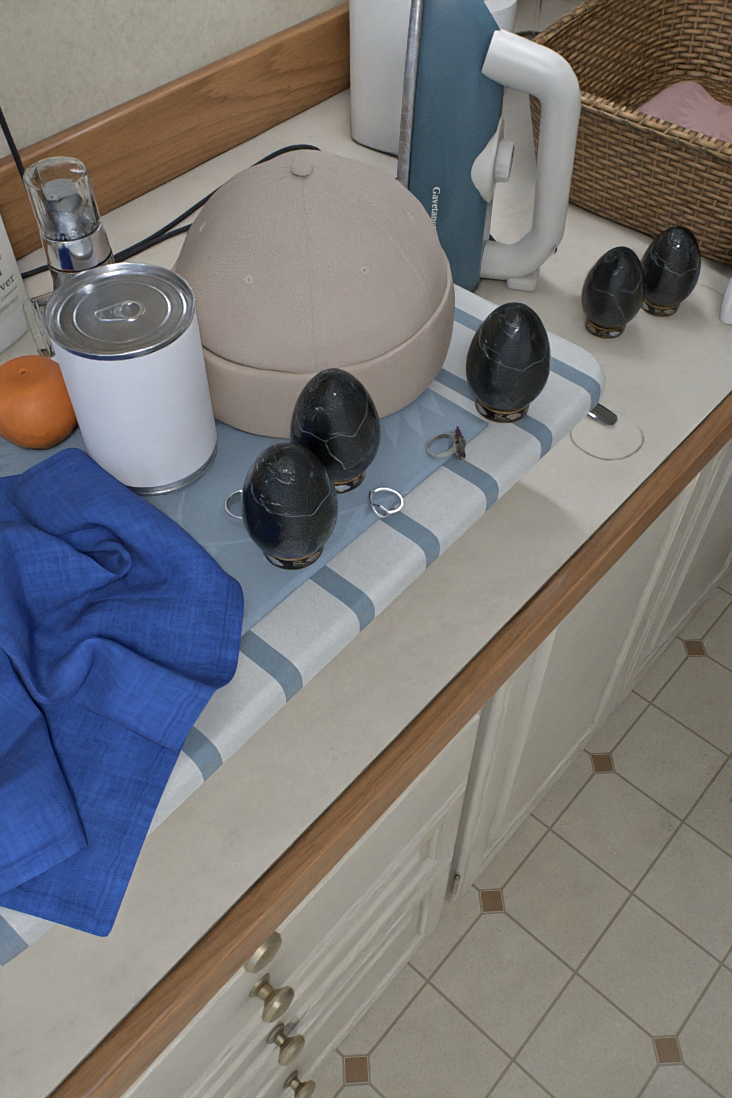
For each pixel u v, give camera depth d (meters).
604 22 1.016
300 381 0.566
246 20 0.988
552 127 0.758
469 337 0.672
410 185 0.791
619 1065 1.291
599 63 1.039
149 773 0.460
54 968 0.508
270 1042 0.871
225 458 0.594
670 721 1.620
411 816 0.832
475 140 0.767
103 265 0.533
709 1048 1.305
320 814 0.564
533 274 0.876
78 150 0.894
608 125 0.864
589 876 1.453
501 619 0.651
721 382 0.805
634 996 1.346
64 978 0.504
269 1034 0.870
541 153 0.782
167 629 0.497
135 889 0.534
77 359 0.493
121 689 0.462
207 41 0.965
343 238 0.554
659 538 1.024
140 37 0.904
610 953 1.382
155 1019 0.492
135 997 0.499
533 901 1.429
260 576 0.535
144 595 0.508
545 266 0.908
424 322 0.595
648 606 1.199
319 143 1.050
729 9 1.094
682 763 1.572
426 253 0.594
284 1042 0.868
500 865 1.463
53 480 0.537
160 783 0.458
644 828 1.501
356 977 1.036
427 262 0.591
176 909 0.527
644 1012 1.333
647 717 1.625
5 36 0.806
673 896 1.434
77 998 0.498
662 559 1.112
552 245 0.841
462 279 0.853
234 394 0.581
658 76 1.137
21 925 0.419
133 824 0.446
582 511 0.713
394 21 0.922
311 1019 0.986
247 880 0.538
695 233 0.895
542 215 0.820
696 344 0.836
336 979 0.961
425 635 0.642
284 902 0.541
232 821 0.559
